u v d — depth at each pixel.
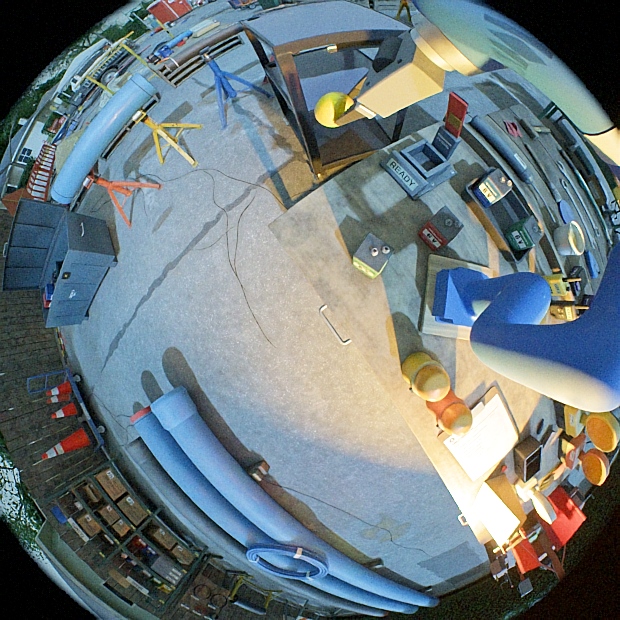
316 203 0.527
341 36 0.283
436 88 0.088
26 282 1.088
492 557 0.907
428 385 0.377
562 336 0.087
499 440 0.466
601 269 0.343
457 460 0.499
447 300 0.404
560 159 0.337
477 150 0.407
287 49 0.326
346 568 1.236
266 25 0.296
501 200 0.420
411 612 1.108
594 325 0.057
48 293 1.311
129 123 1.541
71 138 1.820
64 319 1.542
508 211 0.419
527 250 0.382
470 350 0.482
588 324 0.063
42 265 1.229
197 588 1.235
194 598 1.020
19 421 0.915
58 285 1.202
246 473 1.454
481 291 0.321
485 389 0.477
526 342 0.131
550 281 0.350
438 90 0.090
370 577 1.243
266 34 0.305
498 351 0.180
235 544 1.472
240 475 1.369
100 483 1.476
